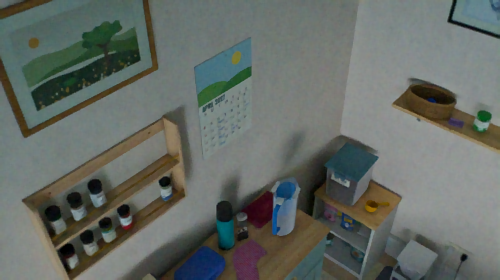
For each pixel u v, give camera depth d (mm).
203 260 1988
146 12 1343
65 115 1282
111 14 1261
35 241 1413
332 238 3107
